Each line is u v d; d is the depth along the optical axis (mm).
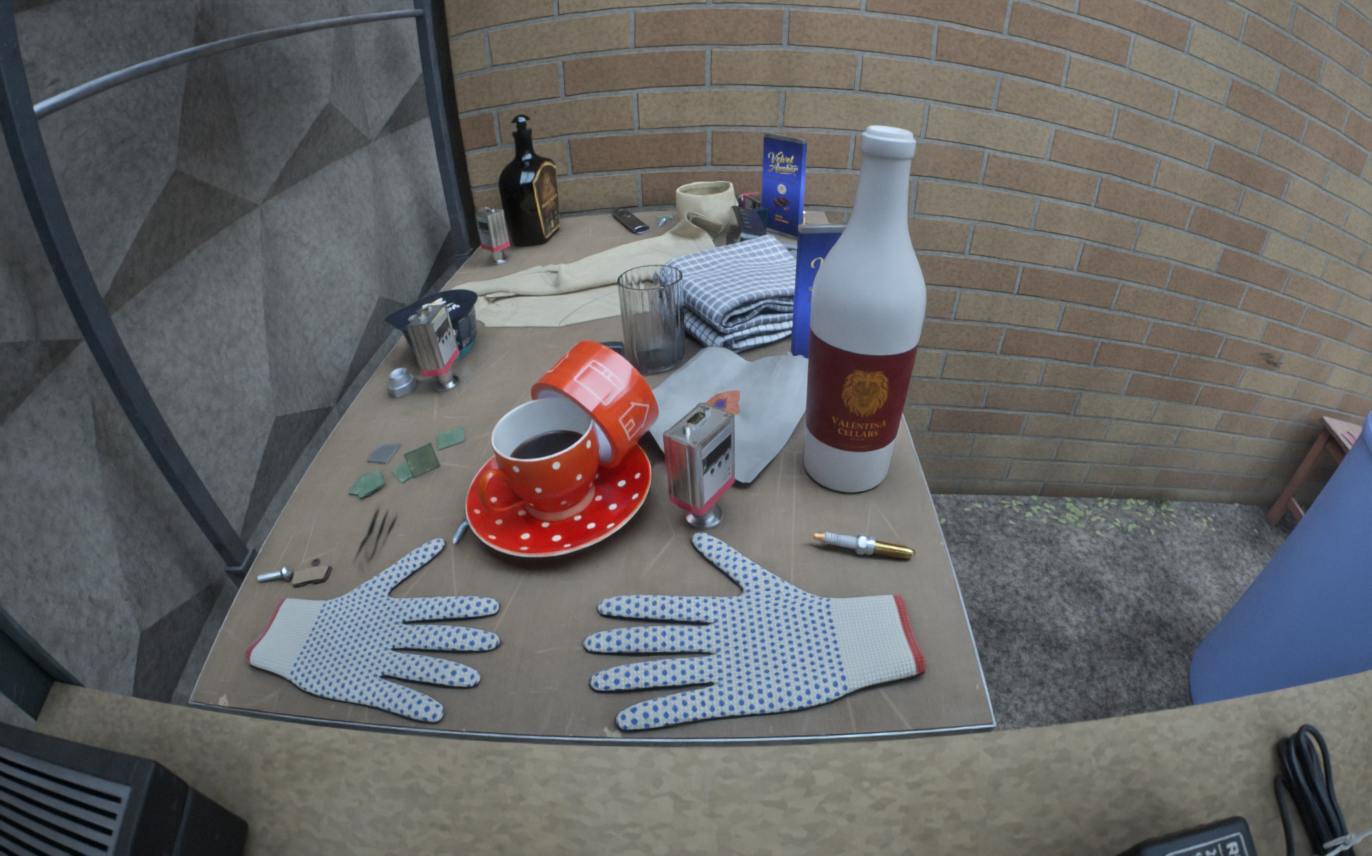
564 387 420
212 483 456
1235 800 174
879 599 428
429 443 498
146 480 364
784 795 181
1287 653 916
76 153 192
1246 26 636
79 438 275
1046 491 1638
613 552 456
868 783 184
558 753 187
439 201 865
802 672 388
